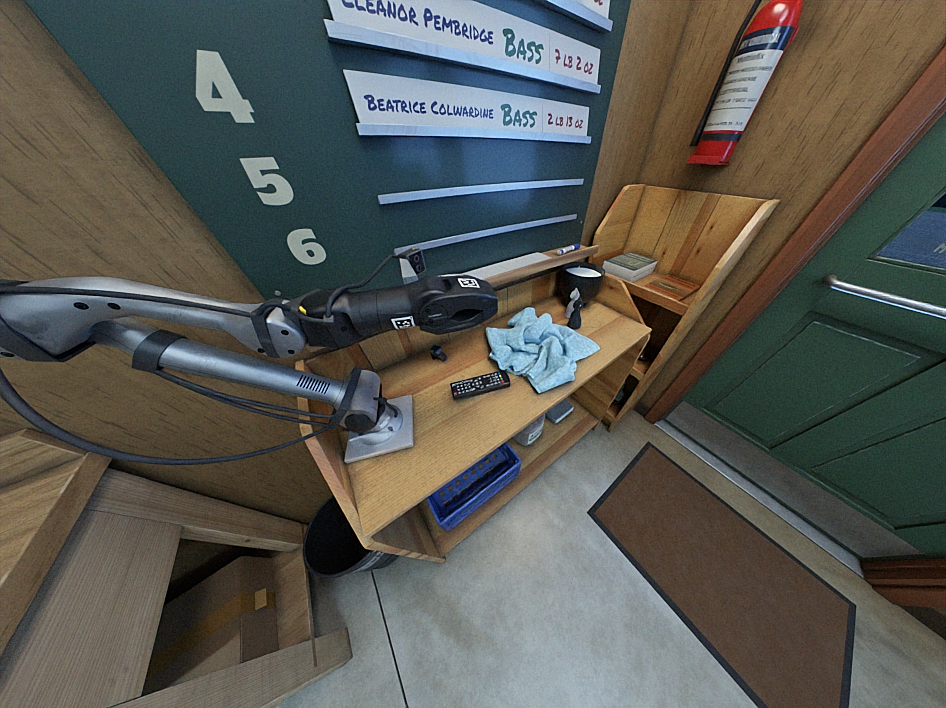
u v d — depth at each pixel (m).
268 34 0.262
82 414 0.350
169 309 0.235
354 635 0.749
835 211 0.559
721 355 0.963
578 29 0.459
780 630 0.732
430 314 0.317
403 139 0.400
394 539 0.492
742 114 0.565
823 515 0.902
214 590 0.591
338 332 0.303
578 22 0.452
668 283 0.876
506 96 0.451
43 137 0.223
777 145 0.596
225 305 0.262
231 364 0.305
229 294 0.386
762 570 0.850
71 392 0.331
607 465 1.192
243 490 0.614
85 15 0.198
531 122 0.506
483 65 0.391
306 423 0.366
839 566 0.852
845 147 0.516
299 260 0.409
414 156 0.425
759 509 1.014
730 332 0.862
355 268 0.474
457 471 0.450
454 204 0.522
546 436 1.198
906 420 0.642
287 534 0.734
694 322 0.935
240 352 0.442
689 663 0.693
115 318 0.246
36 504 0.309
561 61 0.468
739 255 0.705
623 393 1.297
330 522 0.804
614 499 1.064
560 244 0.822
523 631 0.759
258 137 0.303
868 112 0.475
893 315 0.592
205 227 0.328
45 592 0.280
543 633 0.754
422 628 0.764
